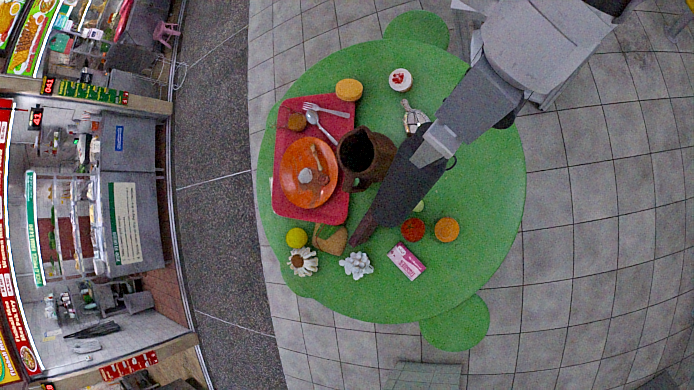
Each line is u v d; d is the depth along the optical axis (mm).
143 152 2555
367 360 1559
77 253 1865
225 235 2201
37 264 1285
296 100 860
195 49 2564
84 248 3782
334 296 817
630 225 835
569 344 960
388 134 734
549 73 134
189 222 2506
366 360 1562
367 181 672
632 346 714
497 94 171
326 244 767
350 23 1619
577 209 1009
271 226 940
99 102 1924
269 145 944
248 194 2048
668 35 547
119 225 2195
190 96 2540
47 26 1236
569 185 1034
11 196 1719
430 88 674
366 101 765
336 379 1673
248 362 2139
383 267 740
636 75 766
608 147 911
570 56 115
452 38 1309
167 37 2952
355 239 683
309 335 1780
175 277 2736
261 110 1987
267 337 1990
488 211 607
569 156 1032
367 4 1557
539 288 1093
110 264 2018
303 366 1816
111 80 2161
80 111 1923
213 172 2281
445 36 920
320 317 1732
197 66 2508
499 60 153
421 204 686
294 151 862
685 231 591
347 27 1630
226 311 2246
